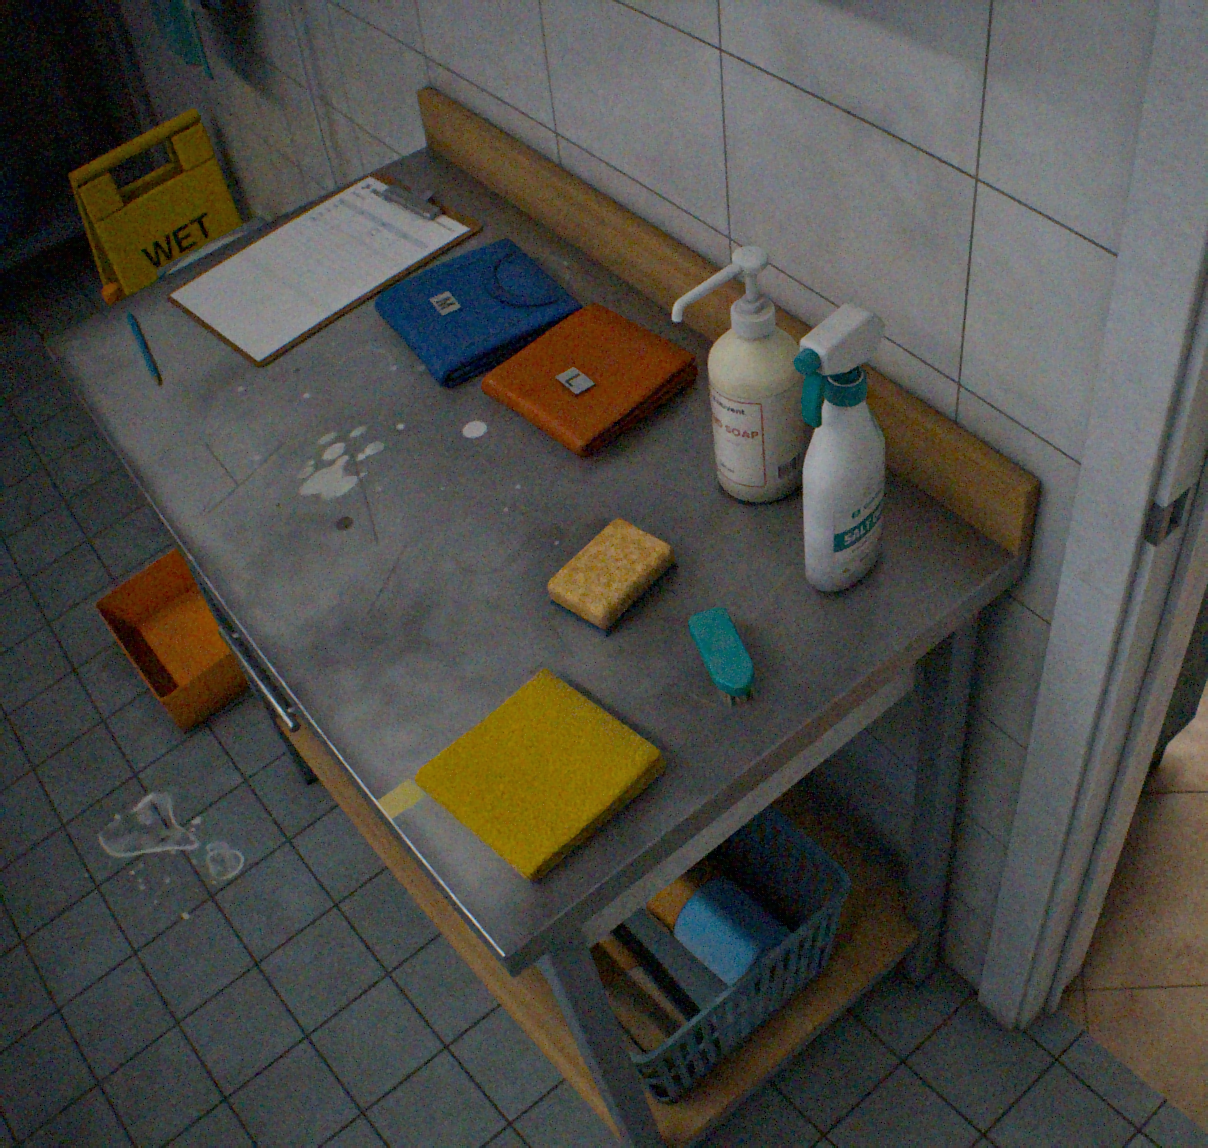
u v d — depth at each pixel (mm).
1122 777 1335
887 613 1095
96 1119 1575
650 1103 1509
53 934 1747
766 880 1647
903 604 1102
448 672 1031
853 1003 1794
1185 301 855
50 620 2132
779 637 1073
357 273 1366
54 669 2063
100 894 1799
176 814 1903
